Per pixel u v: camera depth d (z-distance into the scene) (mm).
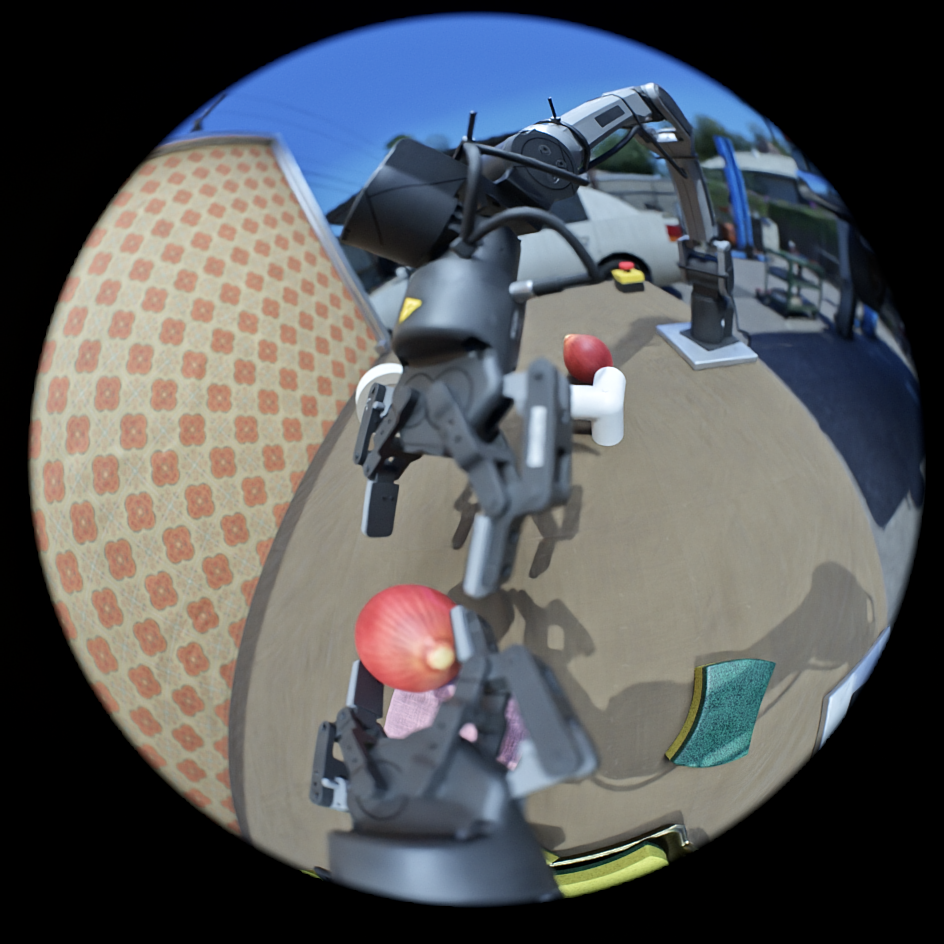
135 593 126
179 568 219
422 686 111
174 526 230
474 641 110
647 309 498
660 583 186
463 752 59
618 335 457
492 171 111
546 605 214
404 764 58
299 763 129
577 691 154
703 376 312
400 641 113
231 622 275
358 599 279
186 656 166
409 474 395
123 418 152
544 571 237
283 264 470
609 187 3811
